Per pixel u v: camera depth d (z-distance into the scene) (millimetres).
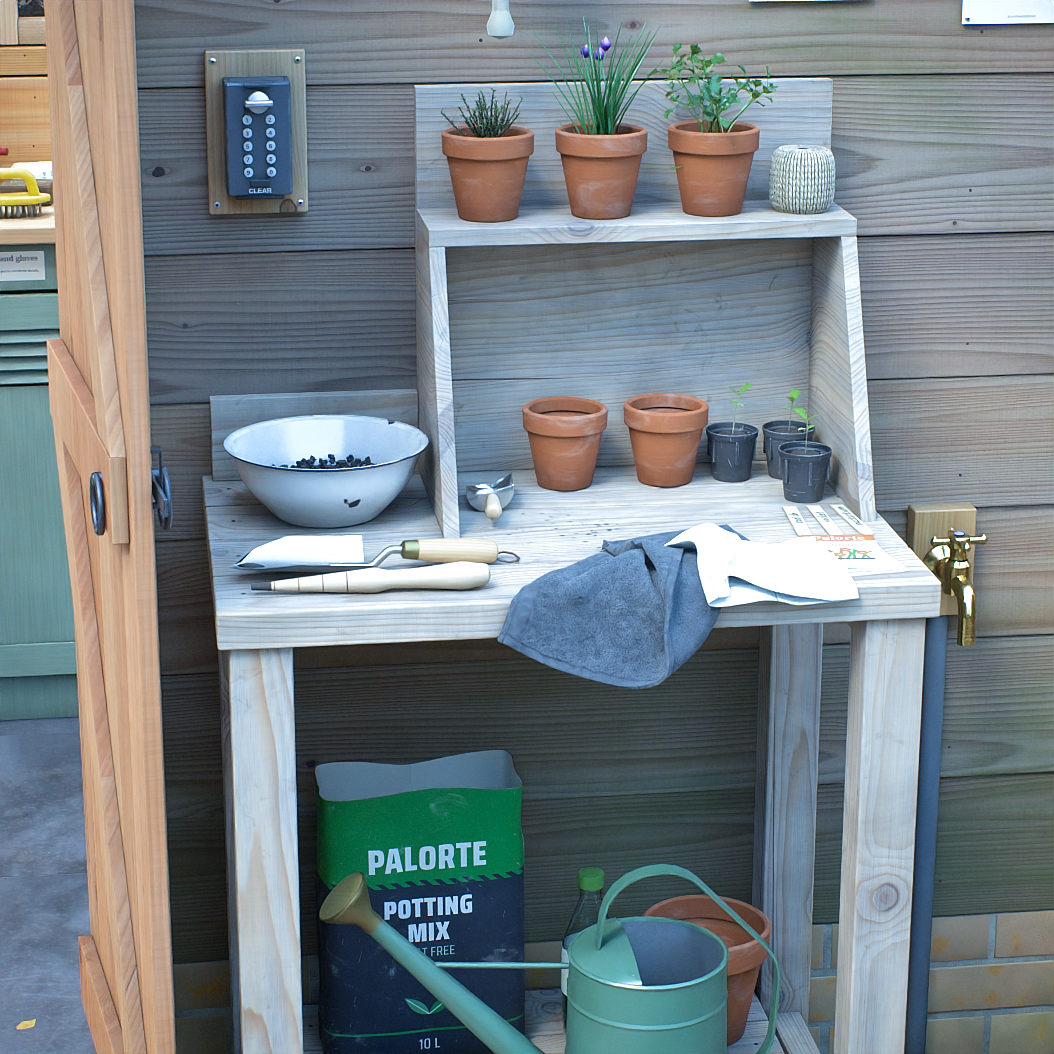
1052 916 3629
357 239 3226
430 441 3112
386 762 3430
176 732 3380
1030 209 3332
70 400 2953
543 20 3182
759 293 3250
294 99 3147
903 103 3274
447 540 2909
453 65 3182
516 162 3057
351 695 3399
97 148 2699
